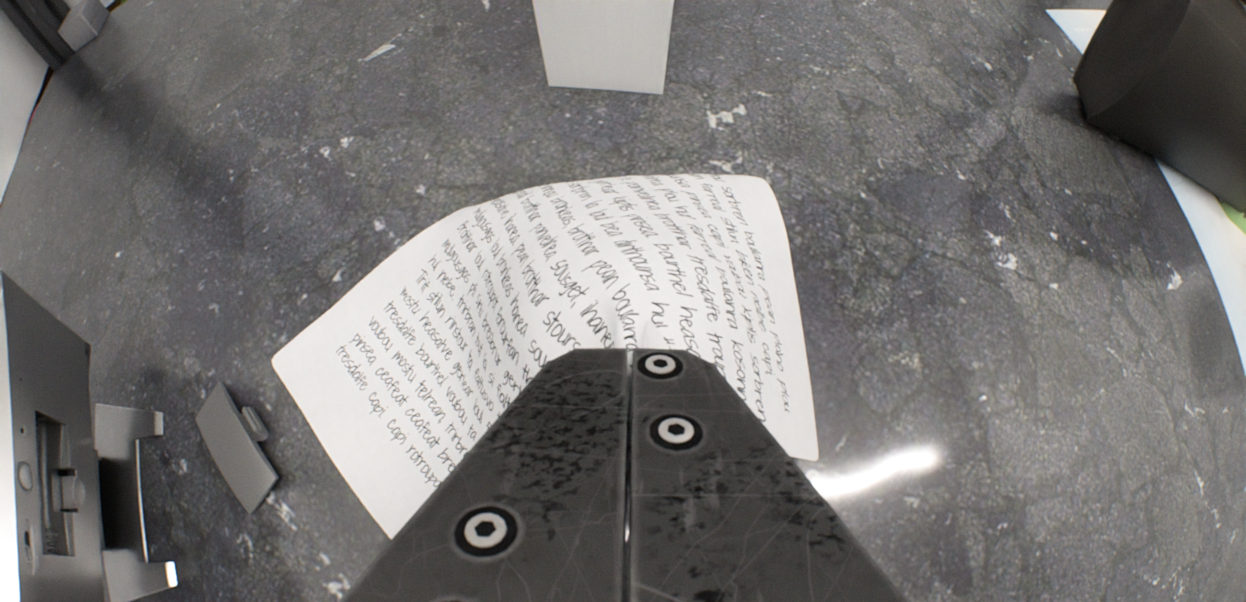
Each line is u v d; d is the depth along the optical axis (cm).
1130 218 19.8
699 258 13.6
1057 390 17.1
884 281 19.0
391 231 20.4
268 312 19.4
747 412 8.4
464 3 25.1
